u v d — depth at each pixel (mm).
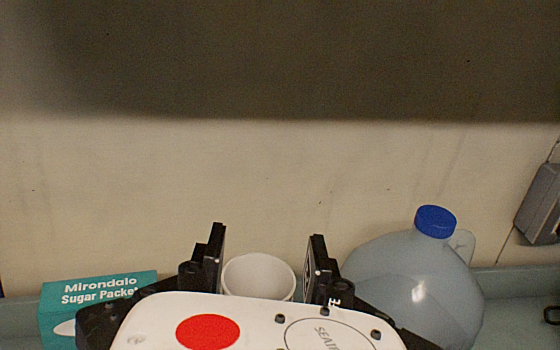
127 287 548
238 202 665
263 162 637
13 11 479
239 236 701
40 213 611
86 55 515
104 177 601
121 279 557
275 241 721
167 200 639
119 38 512
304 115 609
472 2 572
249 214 682
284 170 651
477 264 847
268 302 173
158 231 665
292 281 560
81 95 537
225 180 640
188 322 153
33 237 629
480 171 726
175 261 702
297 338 151
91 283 547
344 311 175
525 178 752
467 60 614
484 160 715
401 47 585
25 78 516
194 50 534
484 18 587
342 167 669
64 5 484
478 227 794
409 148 674
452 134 676
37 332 693
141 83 543
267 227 702
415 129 658
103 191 611
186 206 651
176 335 146
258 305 169
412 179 707
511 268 845
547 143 721
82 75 525
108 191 613
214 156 616
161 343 143
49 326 516
